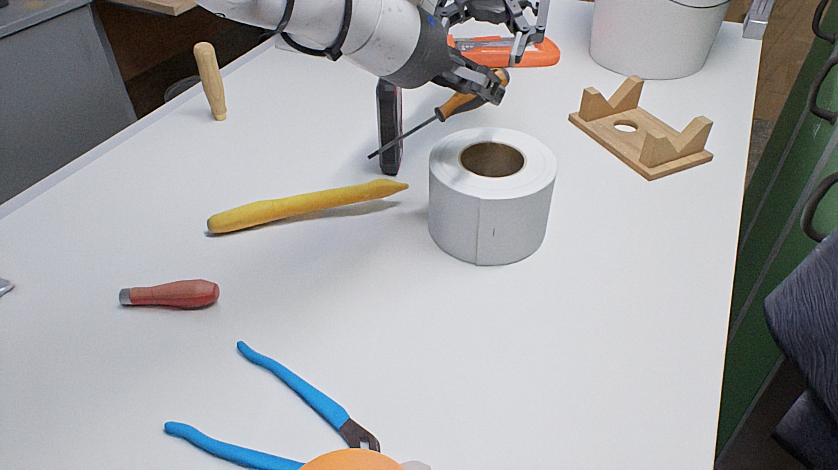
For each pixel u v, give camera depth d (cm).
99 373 62.9
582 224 80.7
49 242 78.2
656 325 67.6
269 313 69.0
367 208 83.4
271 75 113.5
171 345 65.6
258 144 95.6
